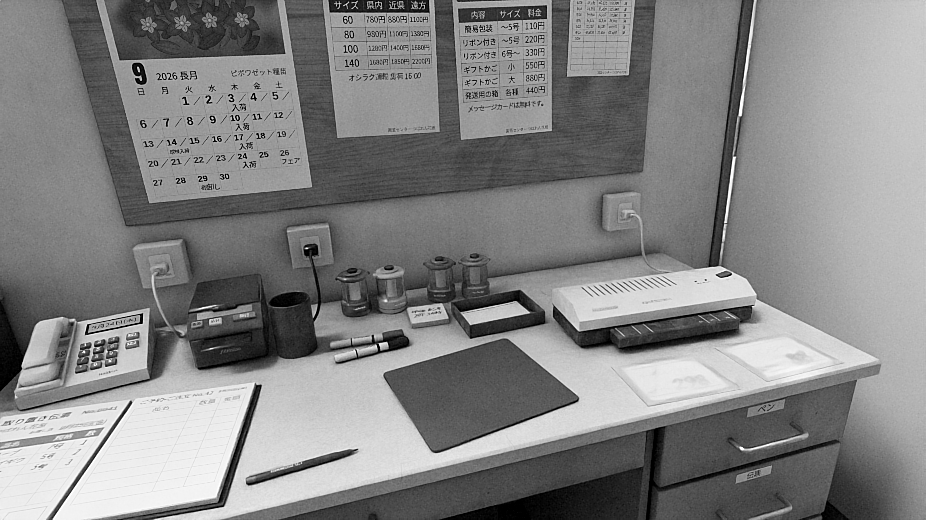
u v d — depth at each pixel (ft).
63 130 3.038
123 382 2.844
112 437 2.381
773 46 3.841
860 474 3.559
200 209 3.328
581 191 4.085
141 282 3.424
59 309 3.342
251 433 2.419
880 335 3.301
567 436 2.313
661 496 2.670
